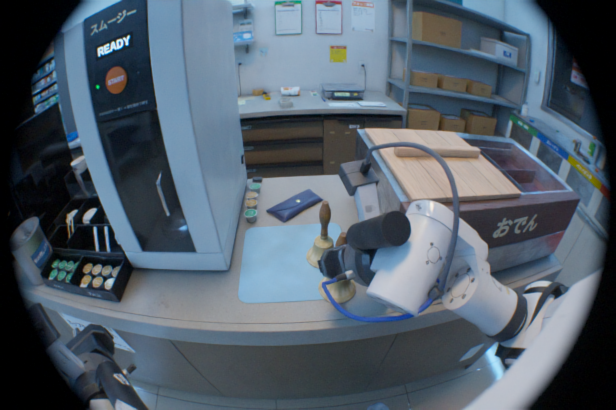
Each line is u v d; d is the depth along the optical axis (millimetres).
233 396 894
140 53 332
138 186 570
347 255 380
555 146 1276
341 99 1989
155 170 643
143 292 555
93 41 294
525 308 253
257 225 772
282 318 525
